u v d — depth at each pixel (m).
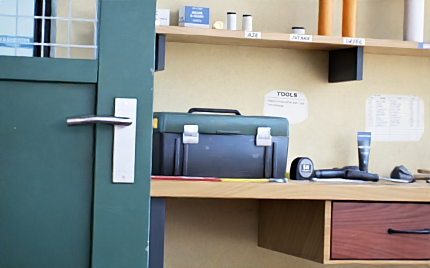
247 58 3.685
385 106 3.823
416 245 3.220
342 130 3.778
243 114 3.678
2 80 2.213
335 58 3.713
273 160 3.392
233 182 3.036
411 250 3.216
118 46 2.249
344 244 3.157
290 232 3.373
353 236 3.165
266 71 3.703
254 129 3.374
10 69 2.201
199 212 3.632
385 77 3.825
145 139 2.259
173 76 3.612
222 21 3.661
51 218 2.231
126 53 2.252
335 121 3.771
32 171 2.224
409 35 3.686
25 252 2.219
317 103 3.753
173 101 3.611
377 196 3.154
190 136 3.296
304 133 3.739
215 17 3.655
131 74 2.254
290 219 3.377
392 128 3.829
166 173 3.280
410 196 3.183
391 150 3.829
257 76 3.694
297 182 3.207
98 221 2.235
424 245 3.228
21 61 2.206
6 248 2.211
